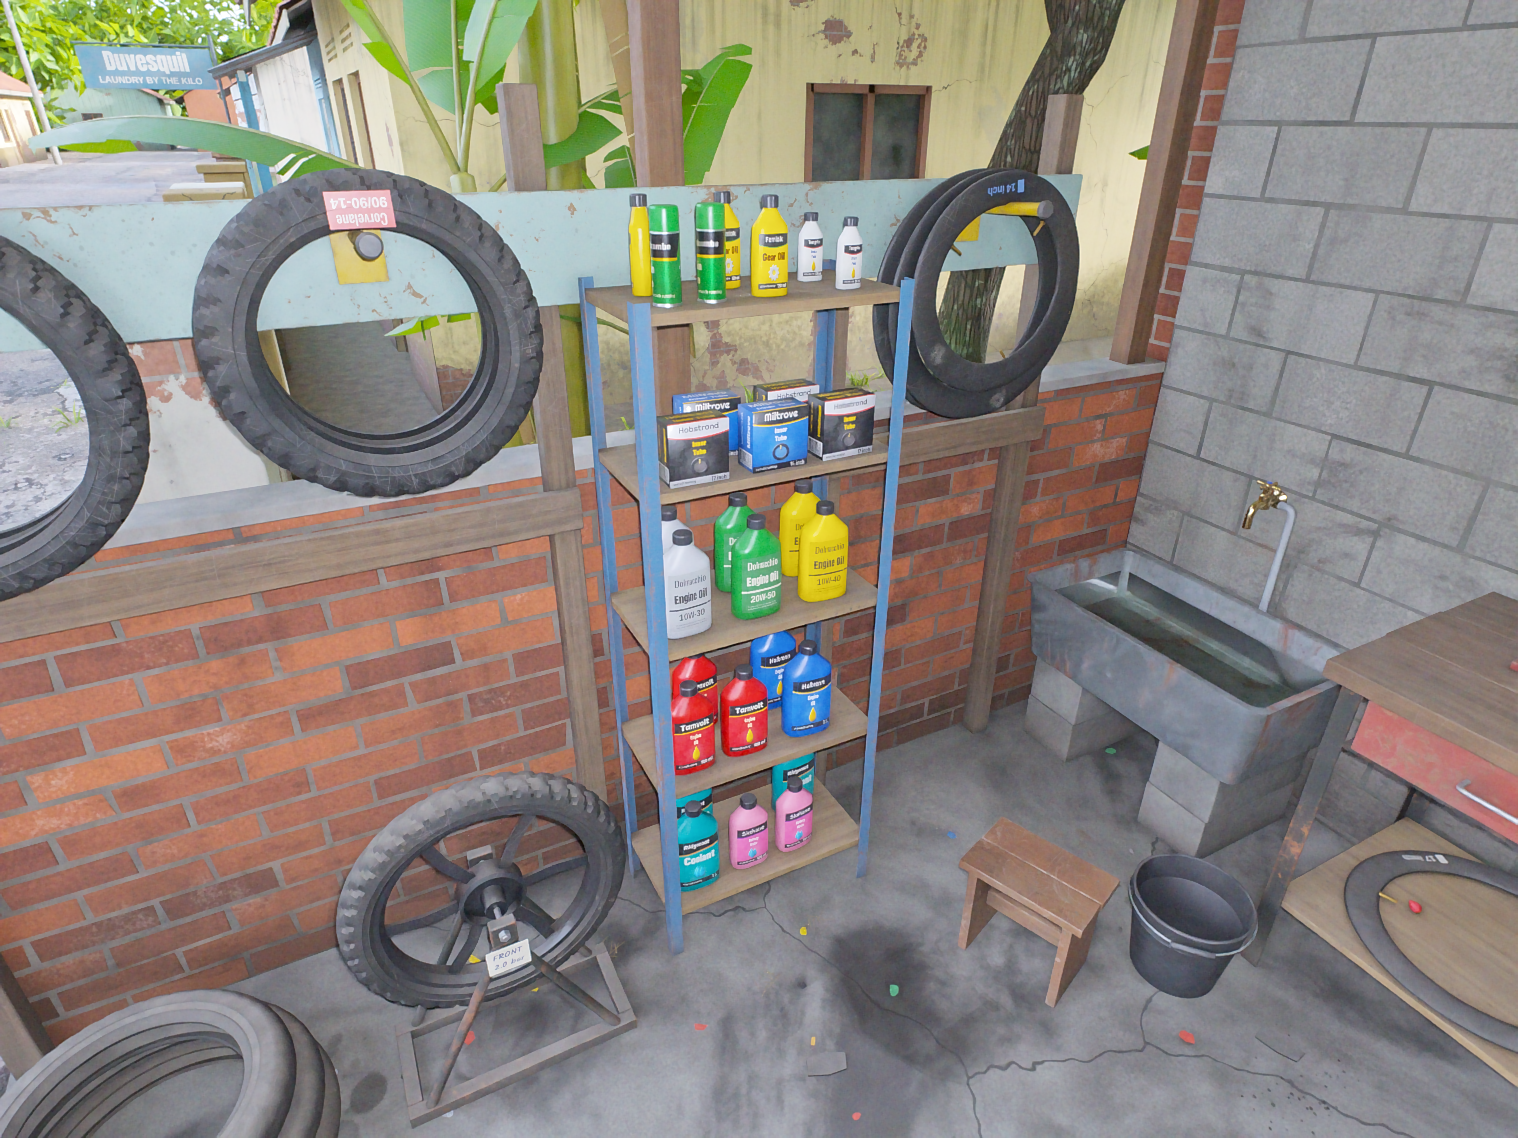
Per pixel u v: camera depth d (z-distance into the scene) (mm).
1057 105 2047
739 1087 1823
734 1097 1804
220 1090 1813
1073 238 1980
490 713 2058
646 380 1465
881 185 1865
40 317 1172
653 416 1498
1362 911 1942
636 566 2079
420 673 1933
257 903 1976
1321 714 2242
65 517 1286
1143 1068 1862
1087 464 2682
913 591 2552
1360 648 1771
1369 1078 1844
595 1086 1823
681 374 1953
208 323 1249
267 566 1603
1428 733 1612
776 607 1864
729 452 1750
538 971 1838
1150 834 2472
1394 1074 1852
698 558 1725
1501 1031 1687
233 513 1618
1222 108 2337
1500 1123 1762
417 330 3090
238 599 1688
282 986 2031
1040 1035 1928
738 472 1675
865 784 2178
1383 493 2178
